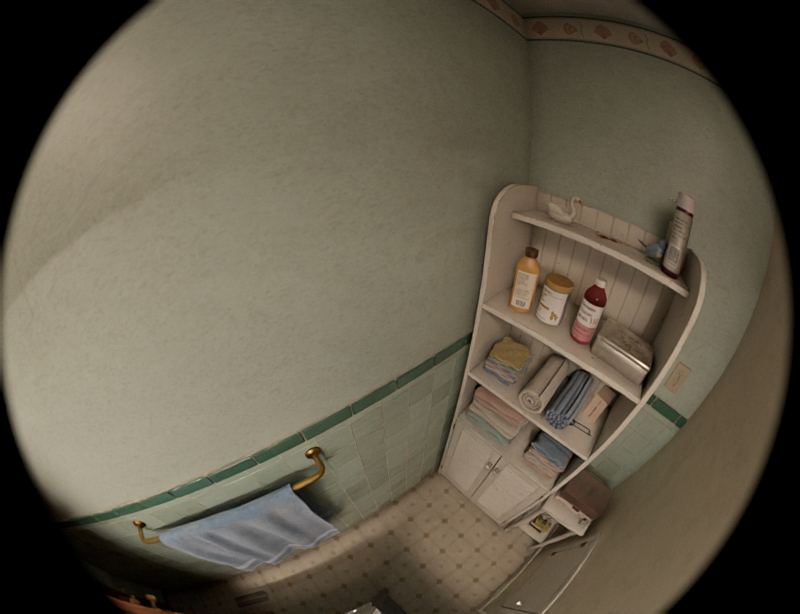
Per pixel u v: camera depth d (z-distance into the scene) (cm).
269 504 50.2
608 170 49.8
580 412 73.5
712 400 29.6
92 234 15.4
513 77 47.9
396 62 31.6
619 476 70.7
